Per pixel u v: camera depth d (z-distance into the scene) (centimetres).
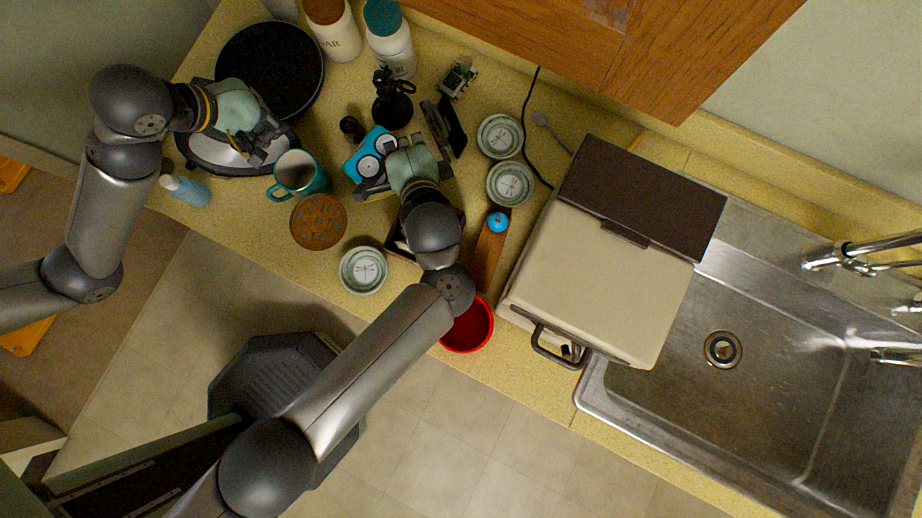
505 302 57.0
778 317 97.9
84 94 120.2
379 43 79.2
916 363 54.2
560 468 163.6
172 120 50.6
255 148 58.9
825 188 78.8
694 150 86.8
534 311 50.9
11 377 174.2
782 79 64.3
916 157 65.7
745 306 98.5
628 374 96.9
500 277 83.9
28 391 173.2
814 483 90.1
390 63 83.6
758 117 73.4
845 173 75.1
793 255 82.8
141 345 174.8
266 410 144.5
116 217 57.5
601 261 51.3
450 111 83.9
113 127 47.7
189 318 176.0
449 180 87.2
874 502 78.3
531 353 81.6
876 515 76.9
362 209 86.8
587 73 33.1
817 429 94.1
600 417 79.1
